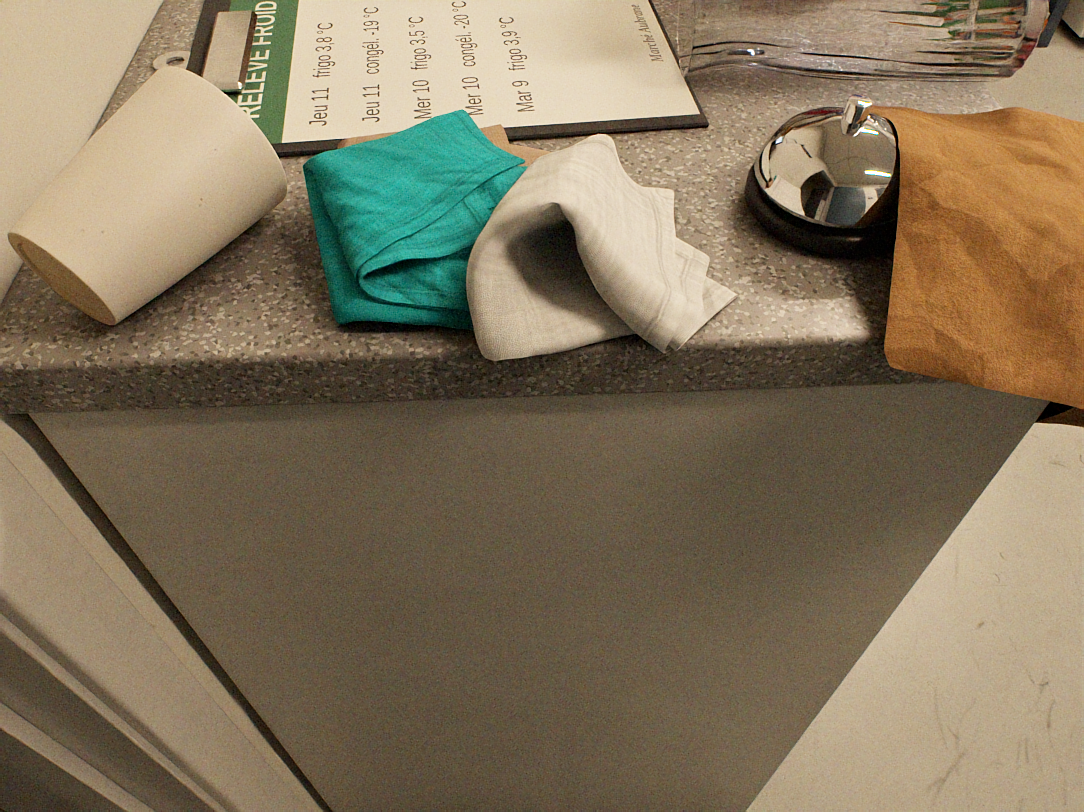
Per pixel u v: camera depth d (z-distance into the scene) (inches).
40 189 17.36
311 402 15.82
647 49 21.74
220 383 15.26
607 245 14.16
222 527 19.27
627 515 19.77
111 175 13.94
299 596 22.10
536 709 29.65
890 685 47.88
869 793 44.14
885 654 49.07
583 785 37.54
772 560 21.89
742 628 25.15
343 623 23.49
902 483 19.30
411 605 22.84
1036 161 17.16
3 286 15.99
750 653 26.68
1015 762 45.22
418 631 24.15
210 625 23.16
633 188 16.94
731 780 38.16
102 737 20.31
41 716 19.04
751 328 15.39
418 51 21.57
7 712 18.42
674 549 21.17
